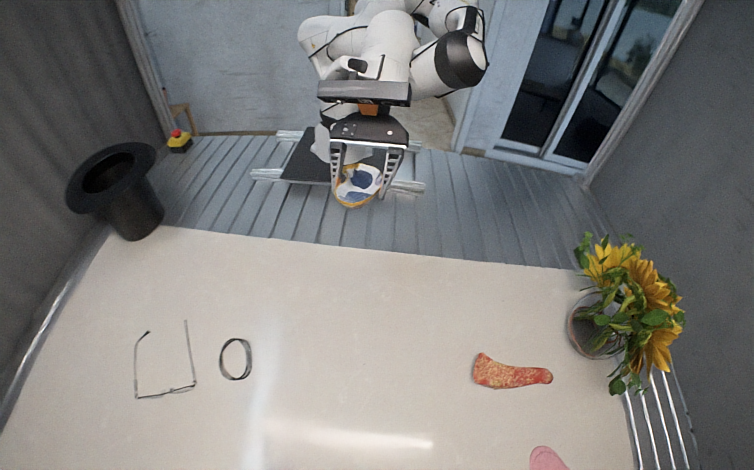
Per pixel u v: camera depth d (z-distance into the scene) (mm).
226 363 427
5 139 289
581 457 333
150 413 341
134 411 336
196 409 365
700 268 403
